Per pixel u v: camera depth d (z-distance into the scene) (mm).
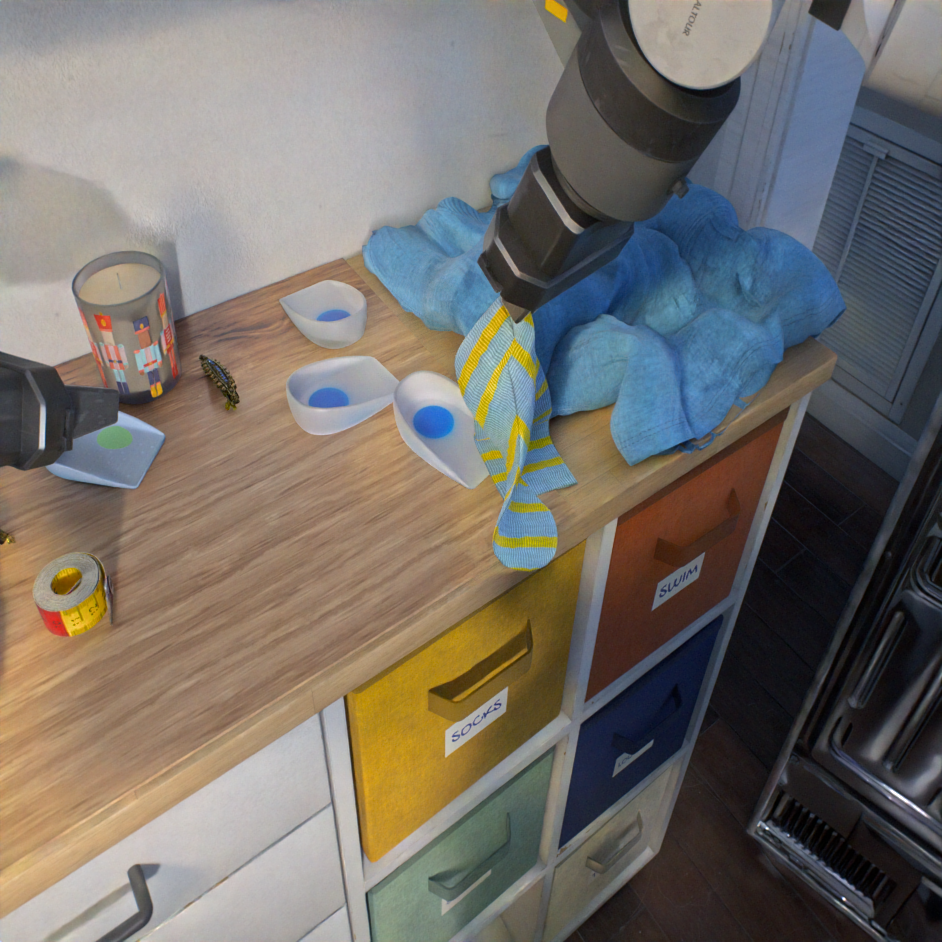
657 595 897
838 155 903
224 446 724
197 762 528
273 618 600
